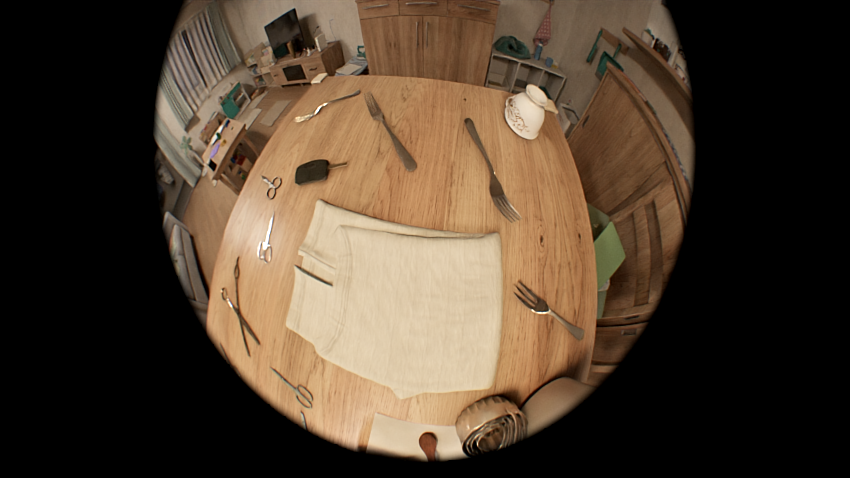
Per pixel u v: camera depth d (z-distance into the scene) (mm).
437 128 313
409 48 1295
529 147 283
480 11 957
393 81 419
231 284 90
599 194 545
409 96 376
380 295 145
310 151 284
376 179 250
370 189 240
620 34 402
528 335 104
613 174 456
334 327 114
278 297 120
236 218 173
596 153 615
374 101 347
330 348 93
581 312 94
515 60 1235
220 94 1246
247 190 216
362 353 98
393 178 251
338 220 200
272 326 86
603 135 560
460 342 110
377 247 179
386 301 141
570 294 120
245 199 203
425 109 347
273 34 1348
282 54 1591
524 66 1479
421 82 412
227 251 124
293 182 240
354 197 231
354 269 163
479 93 384
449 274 161
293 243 177
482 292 142
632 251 213
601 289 202
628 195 325
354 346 102
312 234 187
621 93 398
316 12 1416
